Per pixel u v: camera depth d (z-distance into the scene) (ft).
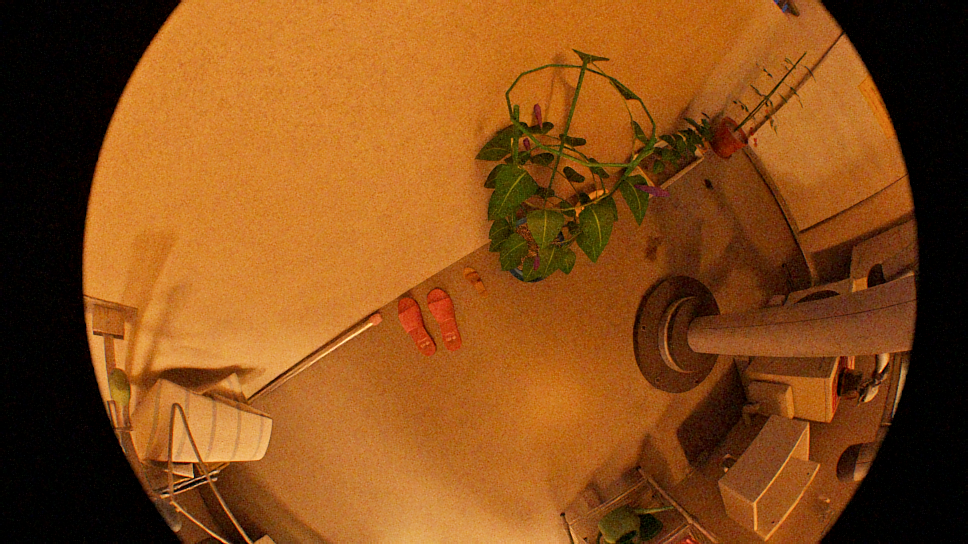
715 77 1.920
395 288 2.989
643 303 3.169
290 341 2.314
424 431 2.916
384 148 1.126
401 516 2.545
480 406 2.999
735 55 1.464
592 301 3.270
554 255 1.786
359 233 1.627
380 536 2.392
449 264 3.371
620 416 2.914
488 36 0.803
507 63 1.005
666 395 2.943
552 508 2.603
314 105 0.668
